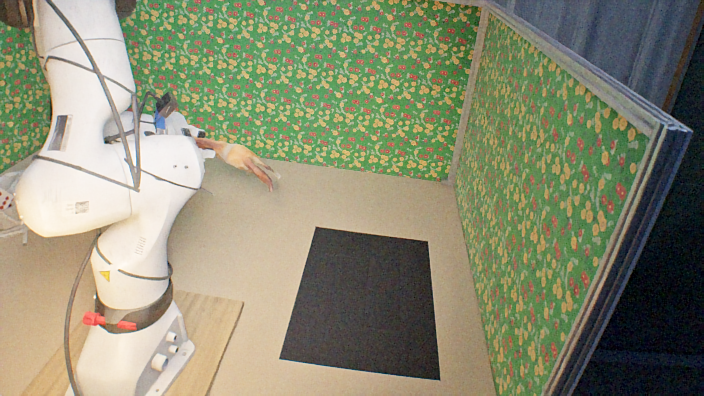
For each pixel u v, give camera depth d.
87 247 0.975
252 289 0.931
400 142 1.413
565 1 1.302
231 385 0.720
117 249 0.630
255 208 1.205
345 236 1.139
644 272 1.690
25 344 0.728
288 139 1.436
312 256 1.053
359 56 1.314
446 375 0.786
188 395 0.679
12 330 0.749
